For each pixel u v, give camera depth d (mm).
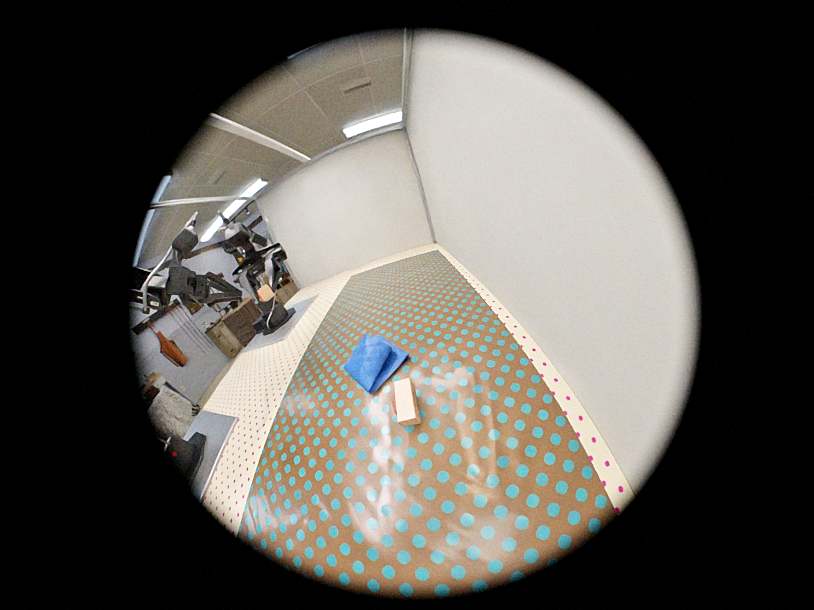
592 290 113
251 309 1746
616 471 60
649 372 55
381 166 727
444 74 133
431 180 583
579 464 89
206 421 221
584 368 136
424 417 205
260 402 278
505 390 201
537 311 225
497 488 107
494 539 65
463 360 267
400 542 78
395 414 218
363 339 296
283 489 125
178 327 1324
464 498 109
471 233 408
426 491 124
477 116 152
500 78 73
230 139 592
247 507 87
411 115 416
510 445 141
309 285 1100
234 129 170
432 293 479
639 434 52
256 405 271
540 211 151
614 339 93
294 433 208
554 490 82
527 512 76
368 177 756
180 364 1236
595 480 67
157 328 921
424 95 242
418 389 245
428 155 473
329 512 106
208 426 207
